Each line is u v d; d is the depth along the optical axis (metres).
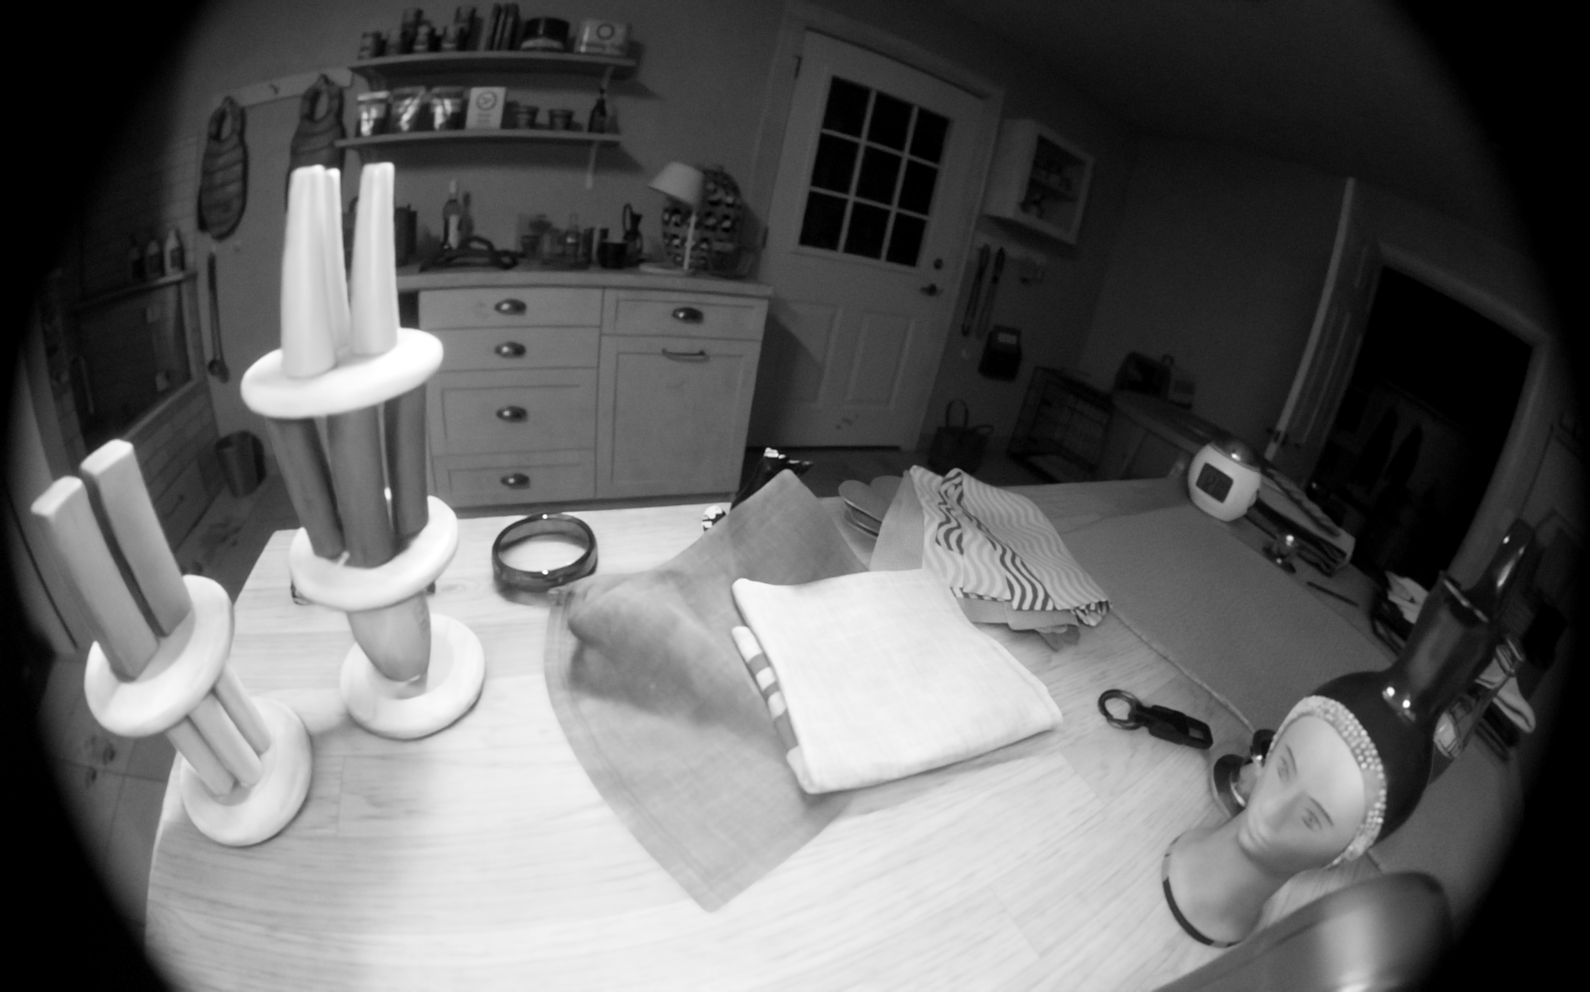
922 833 0.203
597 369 1.629
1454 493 2.512
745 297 1.710
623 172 1.784
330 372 0.123
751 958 0.145
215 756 0.110
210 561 1.138
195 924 0.063
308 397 0.112
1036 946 0.155
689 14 1.502
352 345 0.137
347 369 0.127
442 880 0.138
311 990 0.075
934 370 2.904
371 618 0.172
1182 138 2.292
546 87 1.470
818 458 2.776
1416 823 0.166
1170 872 0.177
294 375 0.114
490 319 1.395
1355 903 0.057
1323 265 1.740
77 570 0.053
